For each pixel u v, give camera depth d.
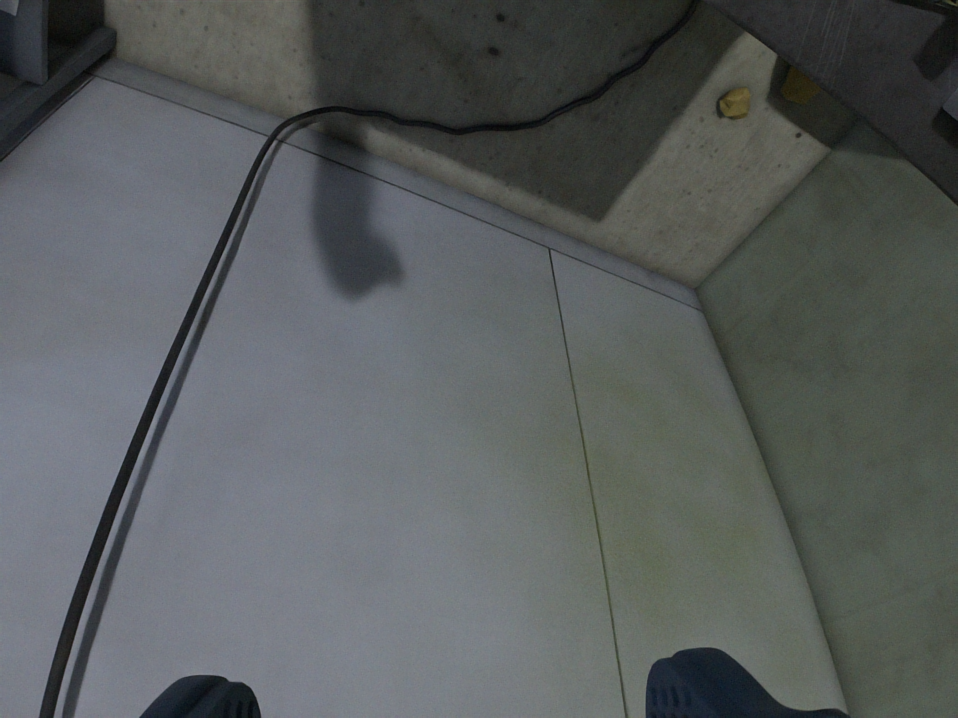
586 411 0.974
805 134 1.148
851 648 0.836
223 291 0.775
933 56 0.234
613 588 0.759
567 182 1.250
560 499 0.819
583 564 0.762
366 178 1.121
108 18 0.937
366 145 1.173
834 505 0.954
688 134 1.157
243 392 0.691
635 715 0.648
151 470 0.577
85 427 0.569
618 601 0.749
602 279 1.308
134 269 0.727
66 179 0.764
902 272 0.945
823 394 1.044
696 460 1.031
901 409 0.884
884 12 0.221
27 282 0.636
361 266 0.944
